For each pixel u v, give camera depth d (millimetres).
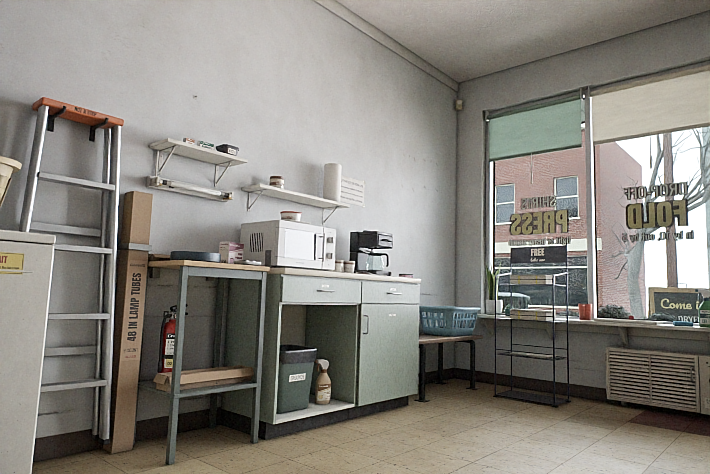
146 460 2252
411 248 4414
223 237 2965
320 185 3598
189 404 2751
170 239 2713
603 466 2385
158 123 2694
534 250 4193
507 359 4519
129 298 2416
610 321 3808
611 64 4195
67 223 2334
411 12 3925
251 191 3097
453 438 2765
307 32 3574
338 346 3185
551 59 4541
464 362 4796
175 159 2758
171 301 2700
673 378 3531
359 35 4012
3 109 2167
